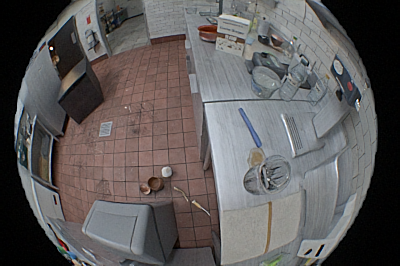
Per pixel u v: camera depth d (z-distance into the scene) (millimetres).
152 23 1710
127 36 2557
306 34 363
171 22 1775
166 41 2168
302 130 394
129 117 1487
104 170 1226
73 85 1023
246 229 284
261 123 425
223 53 582
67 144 1337
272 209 301
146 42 2241
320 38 249
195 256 636
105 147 1335
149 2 1224
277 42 603
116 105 1568
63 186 1052
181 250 767
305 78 472
